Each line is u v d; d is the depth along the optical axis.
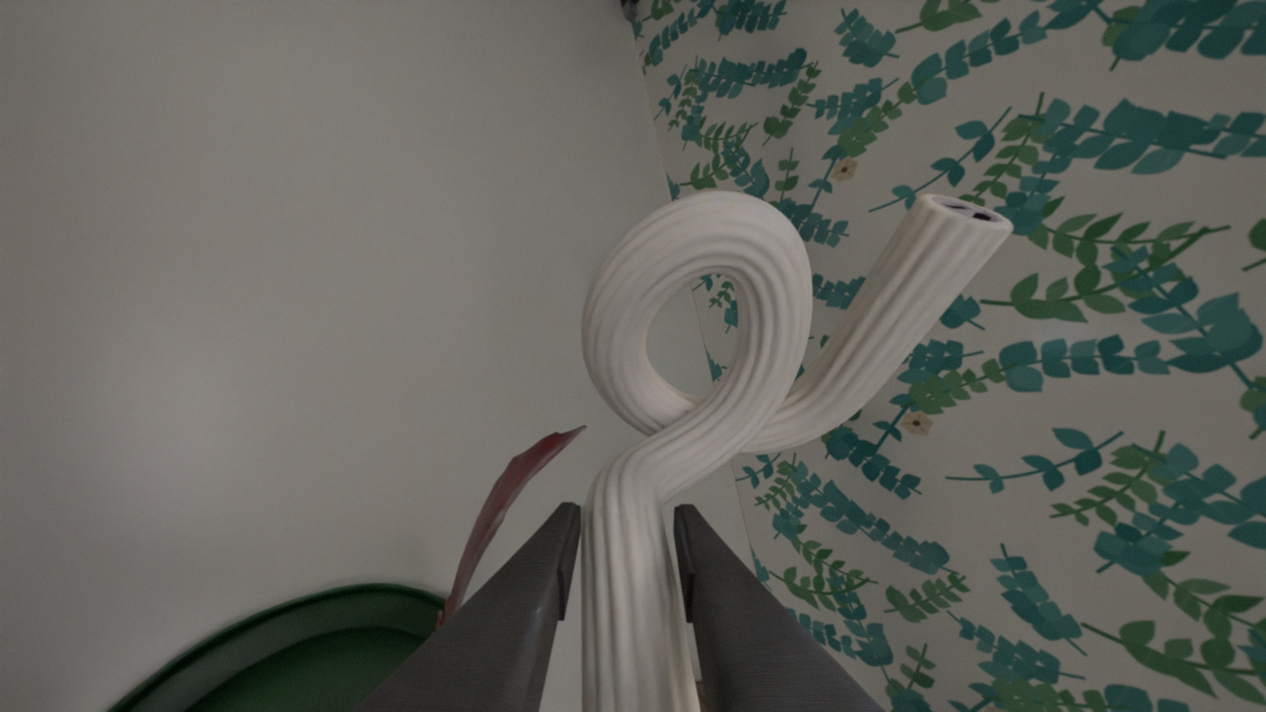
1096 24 0.312
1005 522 0.368
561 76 0.509
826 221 0.462
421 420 0.307
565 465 0.385
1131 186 0.305
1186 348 0.291
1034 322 0.346
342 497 0.263
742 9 0.519
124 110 0.234
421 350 0.318
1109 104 0.310
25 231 0.201
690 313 0.588
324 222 0.292
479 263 0.370
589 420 0.417
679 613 0.078
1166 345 0.298
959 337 0.383
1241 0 0.267
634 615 0.072
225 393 0.237
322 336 0.276
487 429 0.340
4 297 0.192
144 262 0.226
